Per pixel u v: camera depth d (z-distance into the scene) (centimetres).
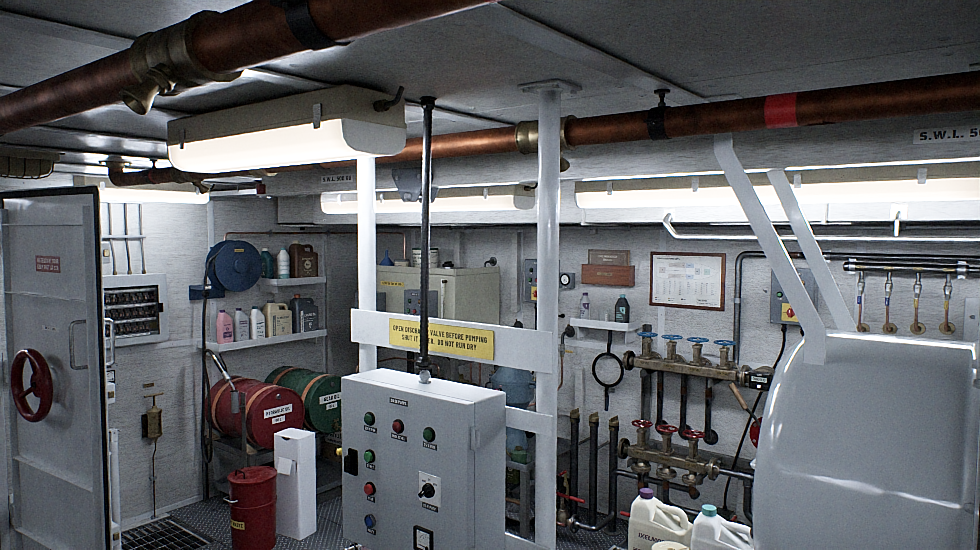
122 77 80.1
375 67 108.8
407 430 129.2
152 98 71.5
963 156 127.2
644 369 356.1
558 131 121.3
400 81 118.9
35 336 309.2
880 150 138.3
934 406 108.8
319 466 456.2
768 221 128.2
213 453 427.1
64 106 93.8
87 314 275.7
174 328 403.3
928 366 115.4
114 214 373.0
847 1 76.9
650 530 207.0
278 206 450.1
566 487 359.3
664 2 77.4
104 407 276.5
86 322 275.8
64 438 298.6
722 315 353.6
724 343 325.2
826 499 111.5
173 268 401.2
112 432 306.9
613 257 387.5
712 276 354.2
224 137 139.9
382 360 479.1
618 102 137.4
